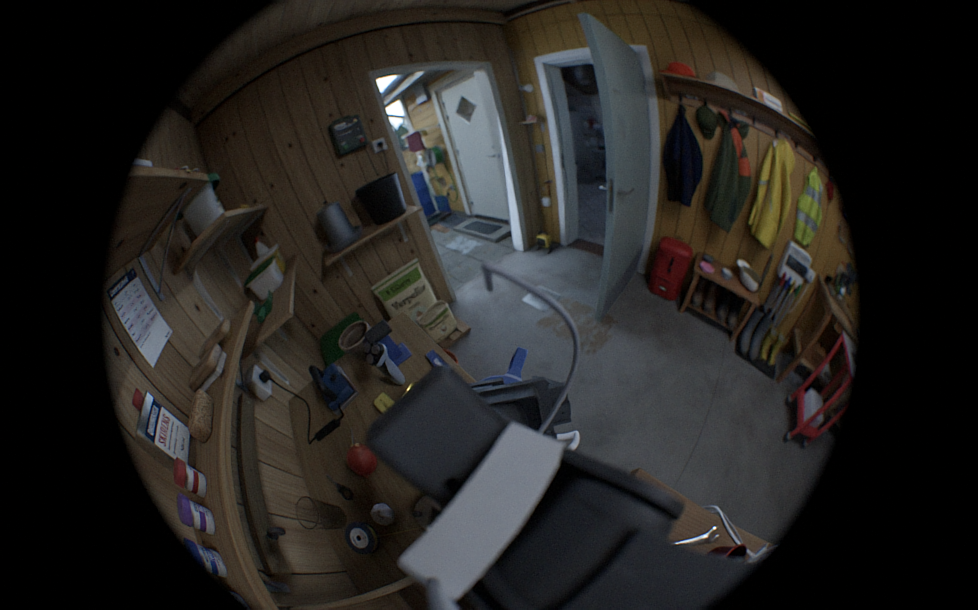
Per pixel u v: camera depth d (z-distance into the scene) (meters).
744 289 0.906
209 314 0.377
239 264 0.718
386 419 0.087
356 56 0.651
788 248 0.484
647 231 1.600
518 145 1.828
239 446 0.254
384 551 0.269
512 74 1.346
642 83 0.729
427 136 2.870
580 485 0.065
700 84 0.384
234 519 0.062
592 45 0.421
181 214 0.234
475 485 0.076
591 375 1.358
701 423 0.866
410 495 0.368
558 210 2.255
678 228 1.346
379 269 1.586
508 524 0.061
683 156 0.894
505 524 0.061
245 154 0.602
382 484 0.391
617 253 1.291
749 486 0.382
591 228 2.679
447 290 2.102
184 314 0.250
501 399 0.192
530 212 2.355
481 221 3.331
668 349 1.298
